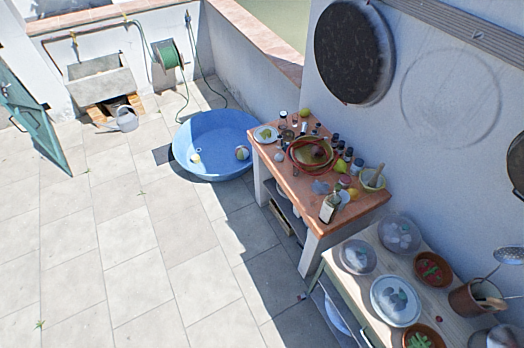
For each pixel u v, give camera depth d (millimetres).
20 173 2649
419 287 1140
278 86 2131
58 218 2327
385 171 1398
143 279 1999
